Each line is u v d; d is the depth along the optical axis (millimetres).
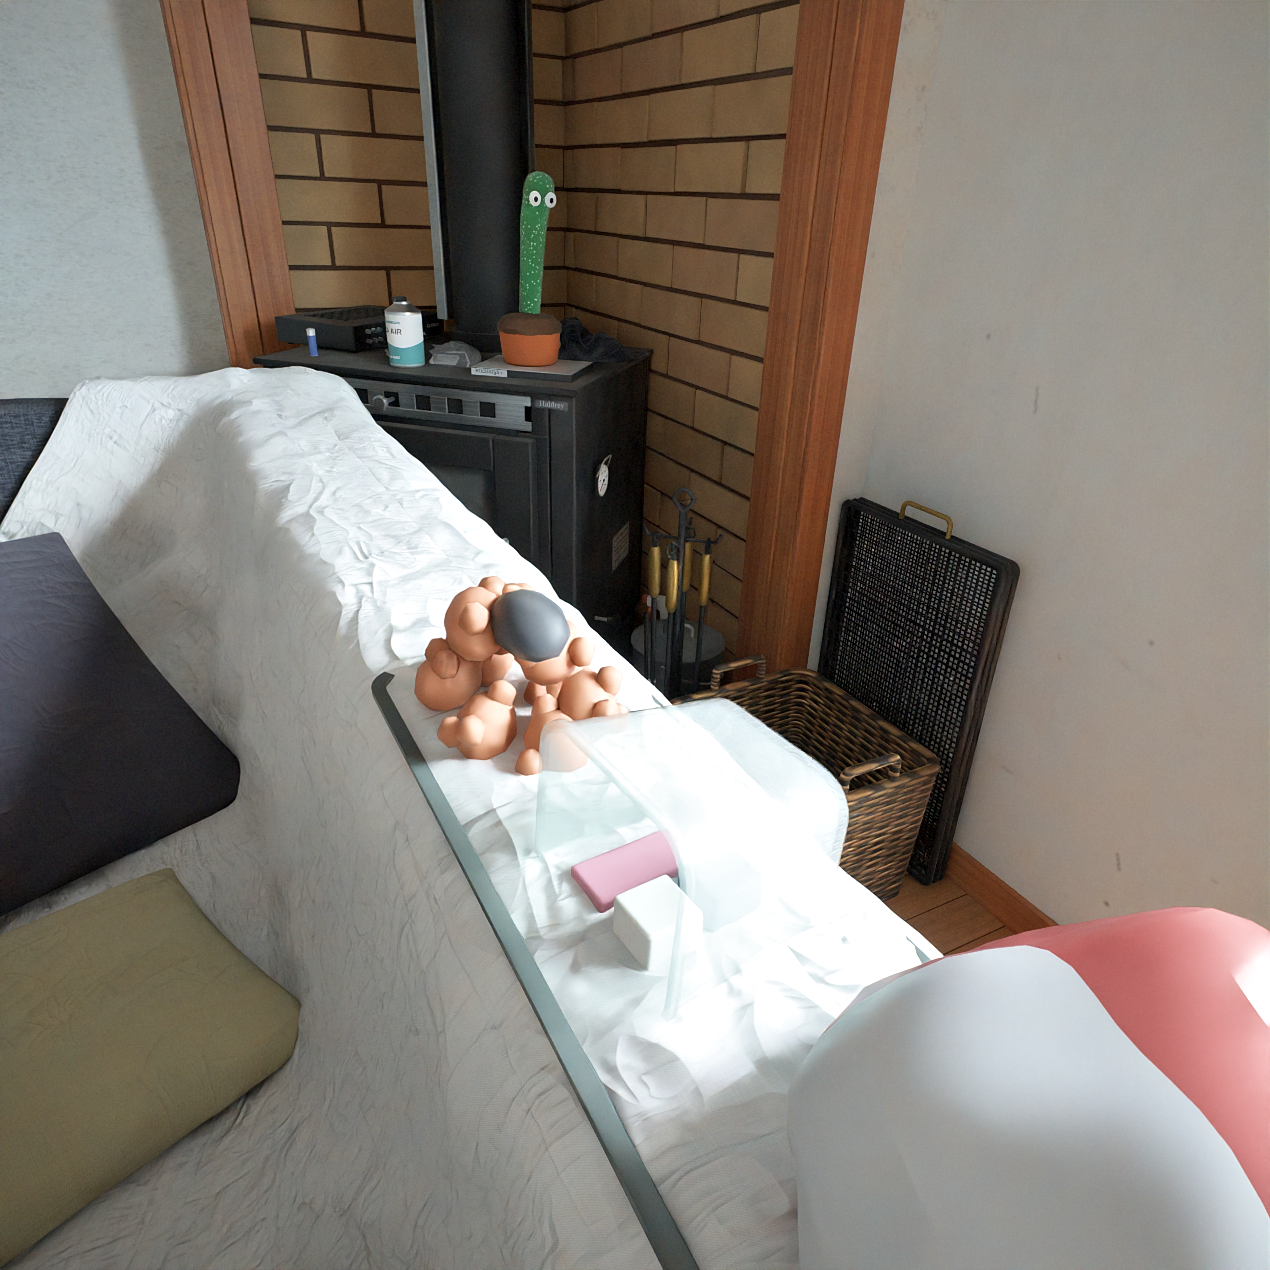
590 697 475
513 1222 328
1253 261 966
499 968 371
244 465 1016
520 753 469
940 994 197
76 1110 626
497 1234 340
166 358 1991
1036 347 1208
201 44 1643
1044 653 1289
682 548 1520
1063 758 1295
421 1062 426
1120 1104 160
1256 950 184
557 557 1641
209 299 1982
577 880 396
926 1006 196
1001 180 1211
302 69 1811
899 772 1318
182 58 1638
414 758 486
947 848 1488
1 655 944
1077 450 1183
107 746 941
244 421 1150
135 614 1176
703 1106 305
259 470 981
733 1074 314
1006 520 1303
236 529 1053
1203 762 1115
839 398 1427
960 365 1324
